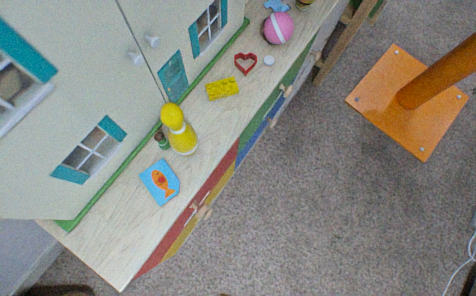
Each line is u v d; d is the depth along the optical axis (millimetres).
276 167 1322
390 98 1453
